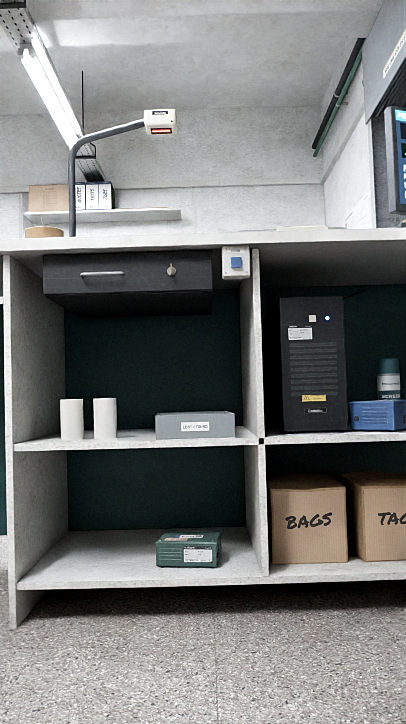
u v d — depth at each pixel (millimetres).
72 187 1892
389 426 1564
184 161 5478
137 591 1764
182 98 5301
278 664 1259
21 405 1594
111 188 5221
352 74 4039
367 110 3425
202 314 1973
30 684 1196
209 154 5480
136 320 2114
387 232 1487
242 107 5499
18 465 1553
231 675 1215
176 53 4589
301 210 5455
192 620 1523
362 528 1607
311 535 1607
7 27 3062
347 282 2060
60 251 1513
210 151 5481
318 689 1145
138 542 1896
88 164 4933
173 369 2107
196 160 5478
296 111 5493
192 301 1693
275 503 1616
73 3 3161
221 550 1680
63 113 3915
